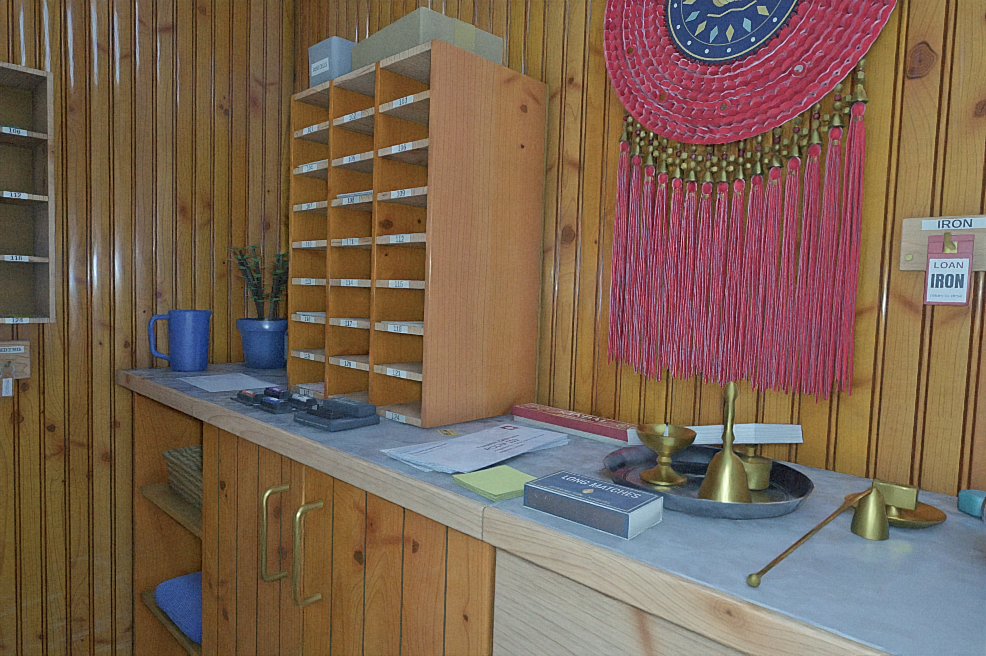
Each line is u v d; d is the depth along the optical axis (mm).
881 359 742
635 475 718
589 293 1032
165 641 1536
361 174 1139
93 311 1397
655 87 918
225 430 1056
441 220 923
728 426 629
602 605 526
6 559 1313
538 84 1059
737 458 626
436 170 909
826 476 751
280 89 1678
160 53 1460
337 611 820
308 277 1228
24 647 1346
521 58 1125
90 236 1385
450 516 635
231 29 1574
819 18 763
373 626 763
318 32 1604
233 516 1040
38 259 1195
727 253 868
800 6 776
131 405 1466
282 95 1683
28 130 1285
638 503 559
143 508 1479
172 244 1510
